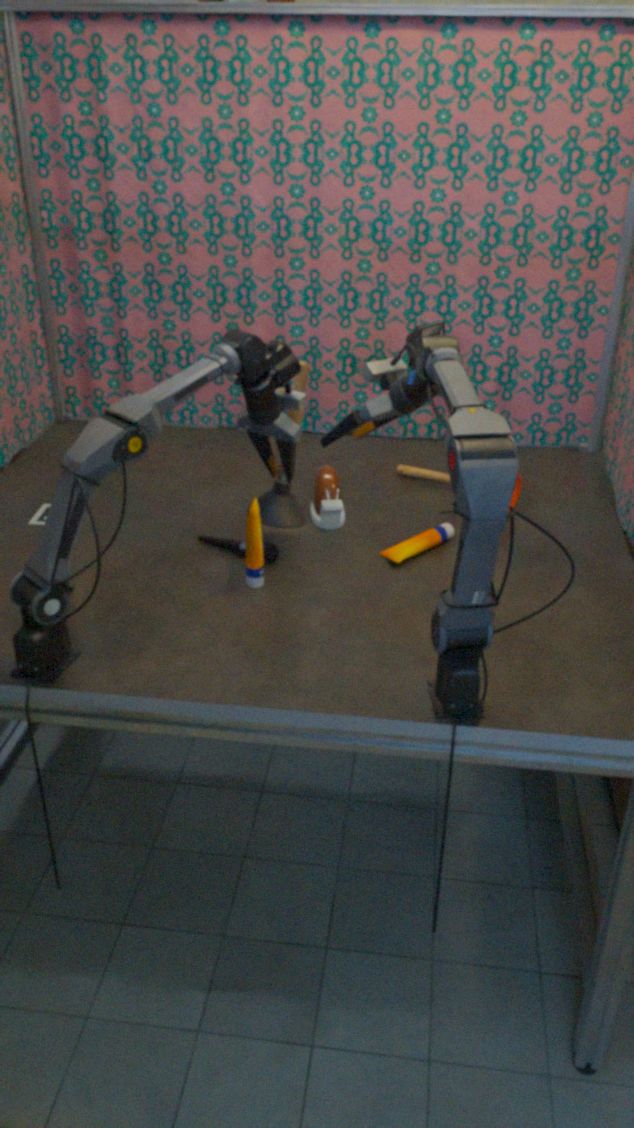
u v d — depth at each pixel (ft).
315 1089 5.716
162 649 5.133
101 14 6.713
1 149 6.944
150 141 7.094
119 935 6.687
